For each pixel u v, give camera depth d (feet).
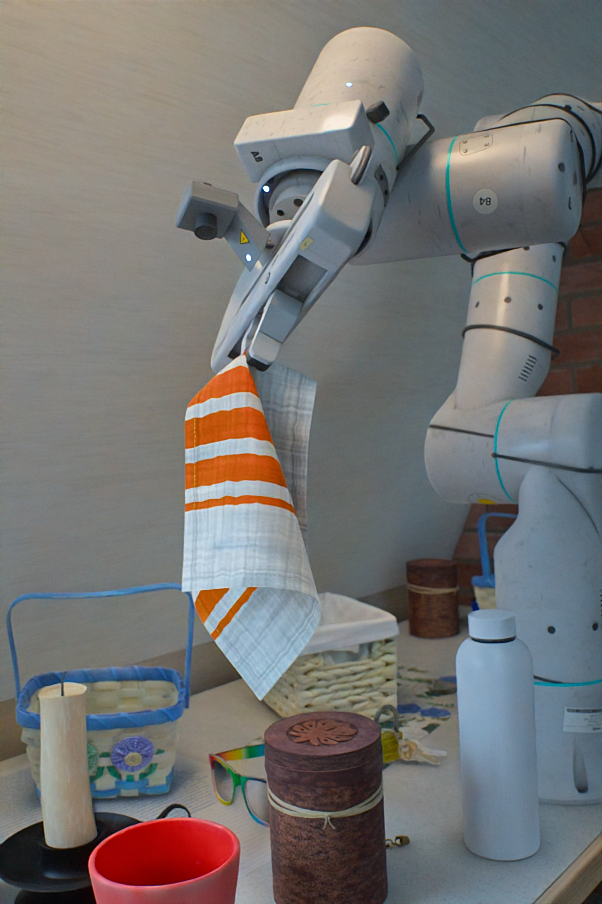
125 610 3.889
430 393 5.100
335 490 4.768
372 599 5.599
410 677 4.382
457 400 3.187
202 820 2.123
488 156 2.198
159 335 3.373
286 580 1.614
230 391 1.768
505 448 2.925
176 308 3.380
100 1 2.636
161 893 1.804
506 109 4.481
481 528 5.318
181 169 3.124
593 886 2.432
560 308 5.664
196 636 4.370
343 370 4.364
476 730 2.469
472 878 2.359
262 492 1.687
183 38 2.905
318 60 2.279
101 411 3.314
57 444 3.222
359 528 5.134
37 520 3.300
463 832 2.641
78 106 2.728
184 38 2.908
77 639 3.734
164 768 3.001
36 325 2.946
